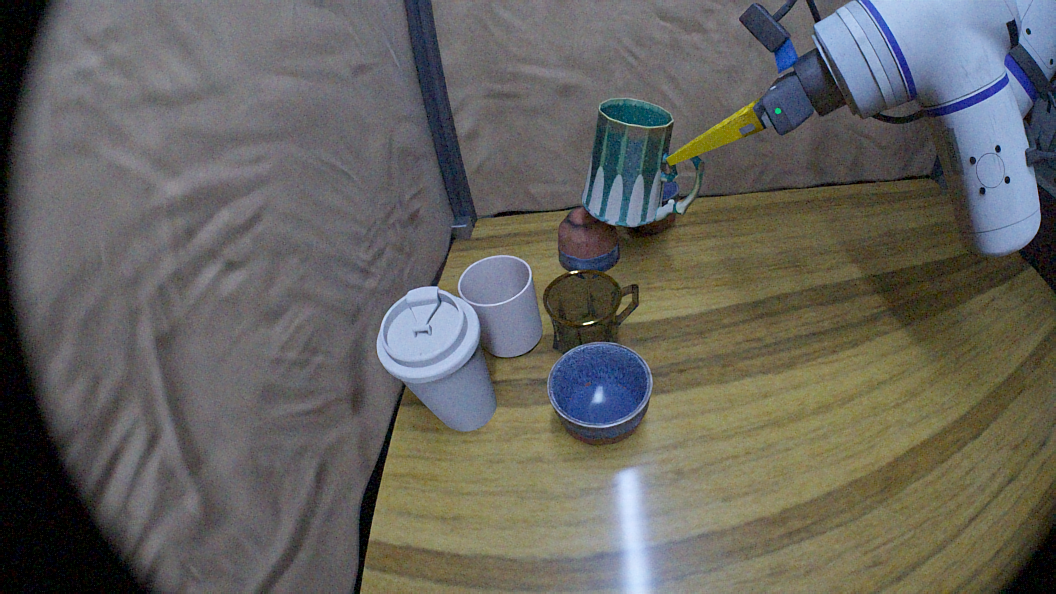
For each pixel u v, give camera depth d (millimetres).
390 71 425
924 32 166
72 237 53
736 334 402
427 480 282
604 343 335
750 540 207
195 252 144
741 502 239
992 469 143
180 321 126
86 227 64
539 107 573
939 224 497
